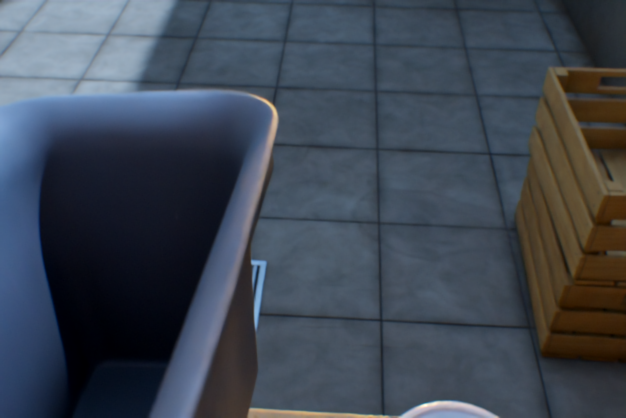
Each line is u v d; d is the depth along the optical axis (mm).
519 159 1851
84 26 2410
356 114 2007
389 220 1659
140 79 2143
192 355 166
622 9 2033
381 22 2460
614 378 1322
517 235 1624
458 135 1932
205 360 162
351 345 1375
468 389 1300
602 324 1278
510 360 1351
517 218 1615
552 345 1329
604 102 1422
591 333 1389
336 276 1517
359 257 1563
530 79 2170
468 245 1596
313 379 1313
